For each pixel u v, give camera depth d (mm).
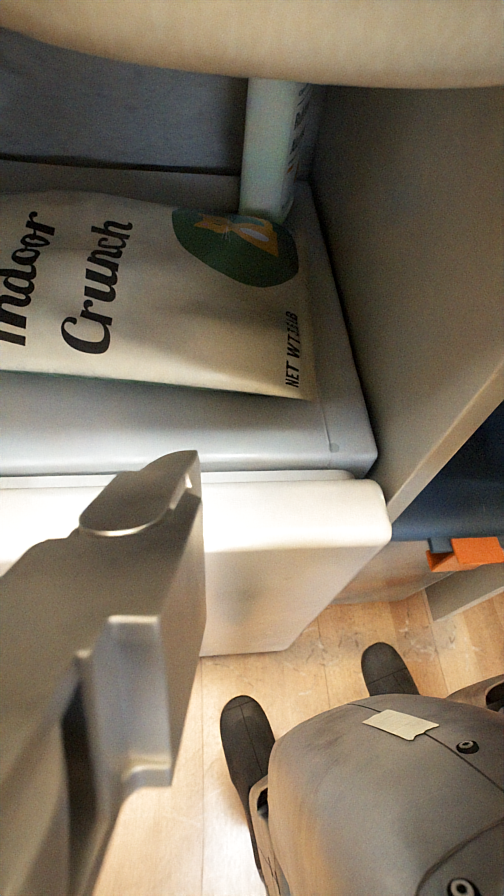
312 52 90
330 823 138
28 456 320
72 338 332
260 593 411
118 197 400
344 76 94
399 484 333
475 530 483
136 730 59
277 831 289
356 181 412
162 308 343
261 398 367
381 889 112
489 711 166
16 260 346
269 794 302
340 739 177
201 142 545
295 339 361
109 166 559
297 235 460
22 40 473
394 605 812
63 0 84
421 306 298
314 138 550
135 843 620
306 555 332
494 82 99
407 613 807
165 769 60
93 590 58
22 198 391
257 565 342
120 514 78
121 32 86
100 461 325
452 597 742
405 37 90
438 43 92
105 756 52
